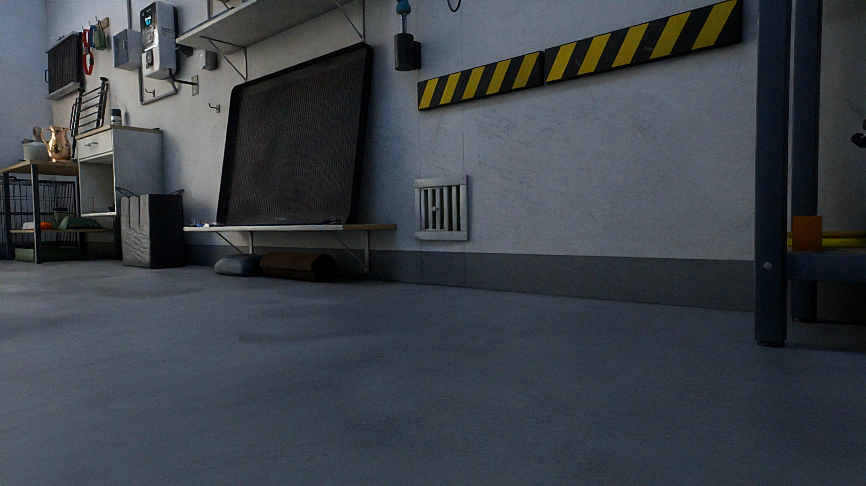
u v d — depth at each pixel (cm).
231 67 284.8
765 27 93.6
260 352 96.0
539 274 167.0
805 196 115.8
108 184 377.0
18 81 472.5
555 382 75.2
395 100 205.8
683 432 57.3
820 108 119.9
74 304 163.0
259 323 124.6
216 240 303.1
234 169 273.3
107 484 48.2
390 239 210.5
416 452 53.0
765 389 71.6
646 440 55.3
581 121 156.1
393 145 207.4
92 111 423.8
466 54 182.6
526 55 164.9
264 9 227.0
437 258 194.6
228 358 92.2
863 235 103.6
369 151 216.6
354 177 205.1
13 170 396.7
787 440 55.3
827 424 59.6
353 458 51.9
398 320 125.1
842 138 117.6
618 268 150.4
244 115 272.8
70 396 73.6
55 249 384.0
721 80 132.2
